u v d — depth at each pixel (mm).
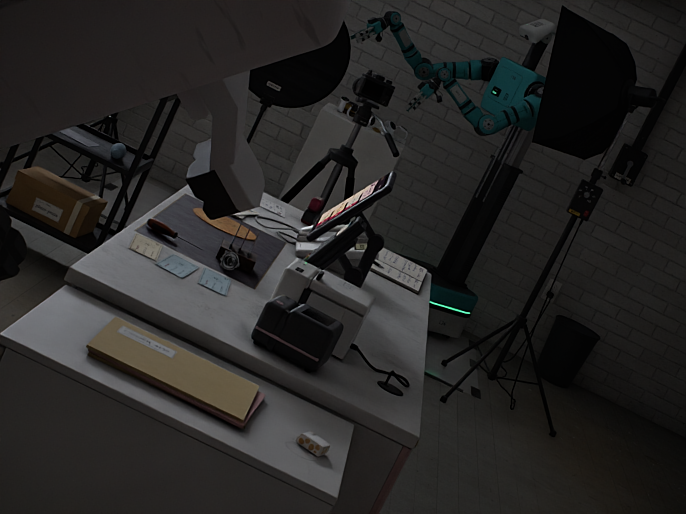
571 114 6118
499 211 7289
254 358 2806
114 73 377
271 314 2867
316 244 3880
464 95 6799
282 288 3054
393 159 6706
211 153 400
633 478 6461
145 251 3163
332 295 3041
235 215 3930
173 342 2758
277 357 2871
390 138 5429
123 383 2426
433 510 4841
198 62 372
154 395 2441
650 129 7458
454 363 6938
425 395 6157
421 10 7497
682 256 7621
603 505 5835
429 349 6971
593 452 6568
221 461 2390
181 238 3361
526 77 6982
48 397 2392
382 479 2834
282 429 2578
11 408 2399
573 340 7446
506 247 7678
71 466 2409
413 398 3049
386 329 3519
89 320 2652
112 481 2409
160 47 371
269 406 2665
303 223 4294
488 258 7695
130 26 368
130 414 2387
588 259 7658
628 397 7771
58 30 371
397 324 3623
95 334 2594
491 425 6194
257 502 2398
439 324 7198
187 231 3520
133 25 368
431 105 7577
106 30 369
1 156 6657
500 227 7662
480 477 5427
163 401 2434
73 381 2384
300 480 2386
